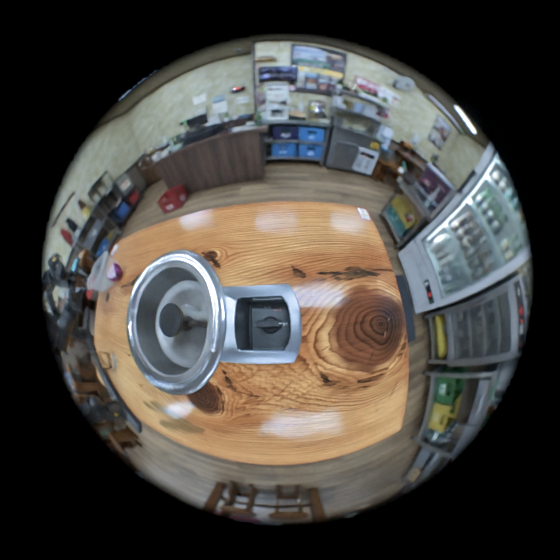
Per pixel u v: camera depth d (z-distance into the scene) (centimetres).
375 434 14.6
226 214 35.9
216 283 27.4
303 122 108.4
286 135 129.9
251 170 141.6
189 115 99.1
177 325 26.6
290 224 34.5
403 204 111.8
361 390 20.2
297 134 128.7
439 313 74.2
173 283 36.5
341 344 24.2
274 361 22.6
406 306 99.3
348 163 163.1
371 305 27.1
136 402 12.7
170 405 16.0
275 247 31.7
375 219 138.3
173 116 80.7
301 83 61.3
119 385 12.8
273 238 32.7
